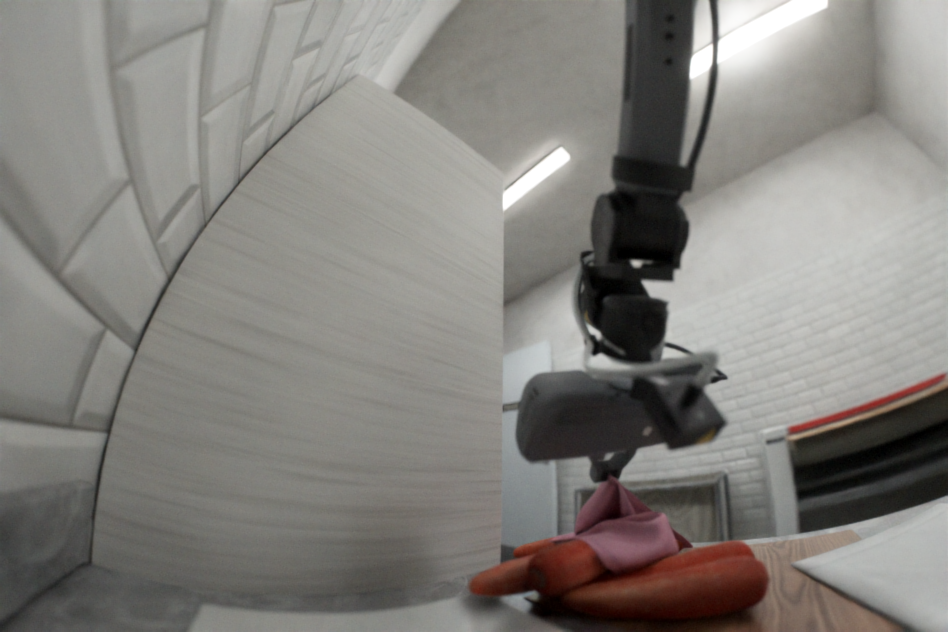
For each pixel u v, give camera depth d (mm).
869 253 839
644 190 181
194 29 58
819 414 944
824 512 741
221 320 196
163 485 119
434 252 424
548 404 212
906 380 581
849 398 830
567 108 1425
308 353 251
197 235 195
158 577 83
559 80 1270
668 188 171
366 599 161
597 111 1419
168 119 84
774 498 789
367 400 280
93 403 82
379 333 317
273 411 209
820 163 1113
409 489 274
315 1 137
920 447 382
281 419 212
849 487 584
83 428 71
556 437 228
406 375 324
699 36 876
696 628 101
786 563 132
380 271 345
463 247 476
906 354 604
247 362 205
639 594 135
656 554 175
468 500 317
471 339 417
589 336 262
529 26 1005
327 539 197
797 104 986
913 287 599
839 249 1003
